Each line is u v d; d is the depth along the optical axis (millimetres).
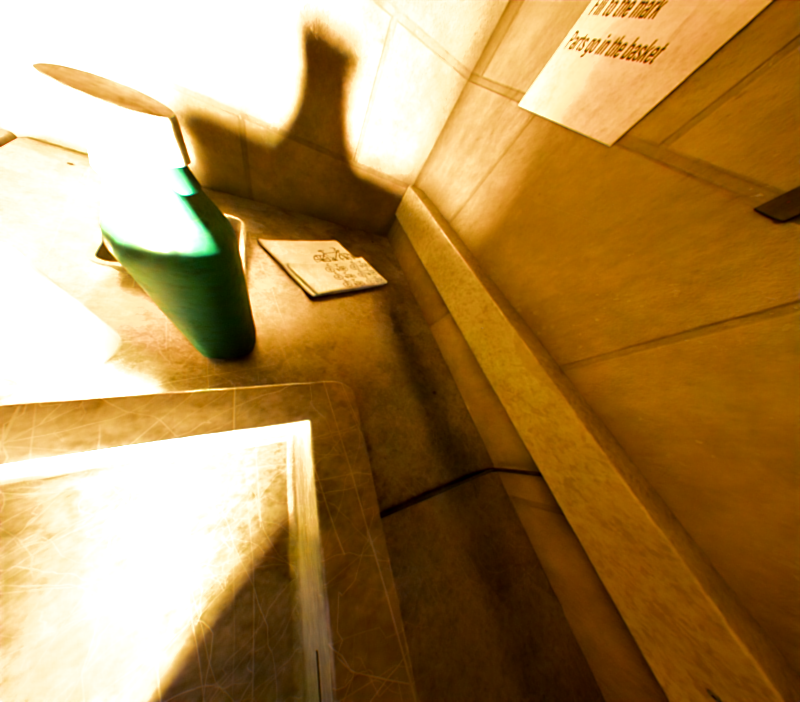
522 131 288
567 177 244
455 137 395
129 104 83
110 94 82
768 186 145
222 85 328
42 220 273
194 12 270
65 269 251
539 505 275
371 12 292
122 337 235
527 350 248
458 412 362
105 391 205
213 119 359
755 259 149
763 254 146
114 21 267
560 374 242
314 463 80
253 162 423
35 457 56
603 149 217
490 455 338
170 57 297
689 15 170
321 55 318
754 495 150
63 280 244
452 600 217
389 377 347
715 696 142
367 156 447
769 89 144
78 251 269
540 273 270
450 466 300
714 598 146
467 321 325
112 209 104
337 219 567
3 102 308
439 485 279
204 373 246
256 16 280
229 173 433
